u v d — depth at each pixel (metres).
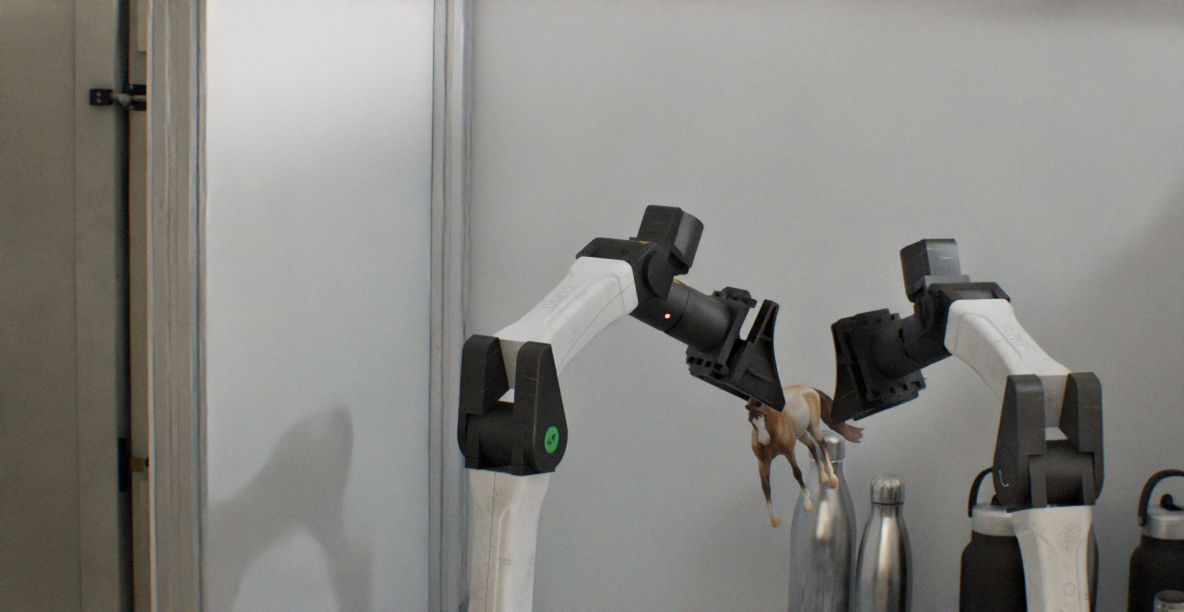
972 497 3.242
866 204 3.343
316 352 3.057
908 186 3.327
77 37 3.874
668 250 2.862
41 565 4.012
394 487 3.354
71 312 3.940
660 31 3.375
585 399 3.465
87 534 3.980
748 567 3.444
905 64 3.307
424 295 3.431
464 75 3.408
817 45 3.330
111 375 3.933
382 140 3.239
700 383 3.426
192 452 2.615
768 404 2.928
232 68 2.765
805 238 3.367
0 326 3.973
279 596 2.980
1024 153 3.287
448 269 3.453
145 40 3.854
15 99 3.917
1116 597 3.334
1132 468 3.307
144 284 3.926
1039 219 3.293
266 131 2.869
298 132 2.962
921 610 3.397
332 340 3.106
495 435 2.653
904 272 2.868
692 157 3.388
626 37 3.387
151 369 2.612
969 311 2.716
